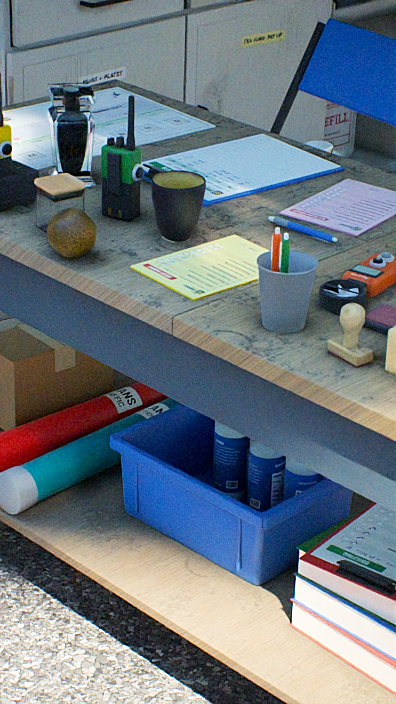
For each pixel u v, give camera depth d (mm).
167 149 2927
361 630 2478
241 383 2291
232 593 2670
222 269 2441
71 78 3854
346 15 4523
